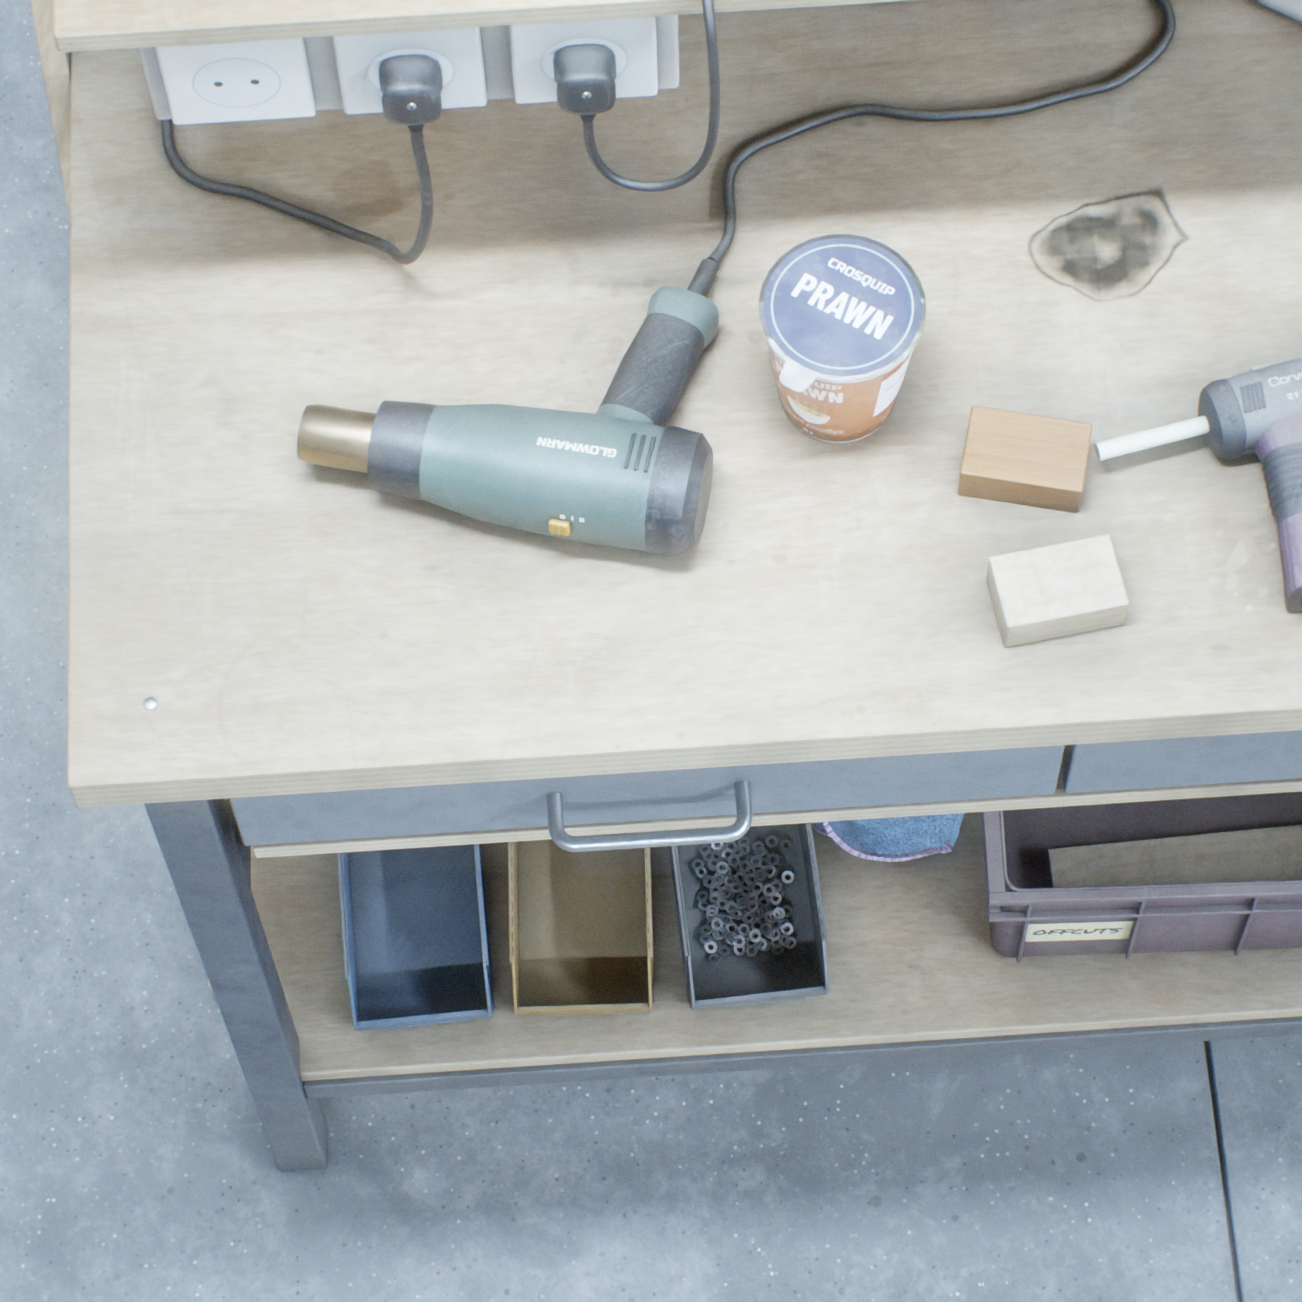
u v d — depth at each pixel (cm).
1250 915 280.9
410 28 210.4
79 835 319.4
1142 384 233.9
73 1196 306.2
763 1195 305.3
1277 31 244.6
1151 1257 302.7
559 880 293.3
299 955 291.4
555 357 235.3
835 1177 305.9
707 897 292.0
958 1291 301.8
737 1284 302.3
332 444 227.9
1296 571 224.3
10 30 353.6
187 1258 303.9
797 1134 307.4
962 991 289.4
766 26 245.4
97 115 243.3
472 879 293.5
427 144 242.0
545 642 227.1
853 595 228.1
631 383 229.4
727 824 245.2
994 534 229.7
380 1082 289.1
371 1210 305.3
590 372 234.8
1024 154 241.0
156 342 236.2
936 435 232.6
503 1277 302.8
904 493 231.0
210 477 232.2
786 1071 309.7
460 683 226.1
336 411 228.6
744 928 291.1
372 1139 307.8
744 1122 307.9
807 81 243.5
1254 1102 308.0
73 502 231.6
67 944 315.3
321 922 292.6
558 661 226.6
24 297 341.5
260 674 226.5
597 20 211.8
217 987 265.8
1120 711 224.7
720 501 230.9
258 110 217.9
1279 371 229.3
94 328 236.7
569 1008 284.9
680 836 237.4
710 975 289.9
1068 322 235.8
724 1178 306.0
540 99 218.7
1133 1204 304.6
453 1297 302.2
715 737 224.4
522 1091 309.3
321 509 231.1
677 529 224.1
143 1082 310.2
